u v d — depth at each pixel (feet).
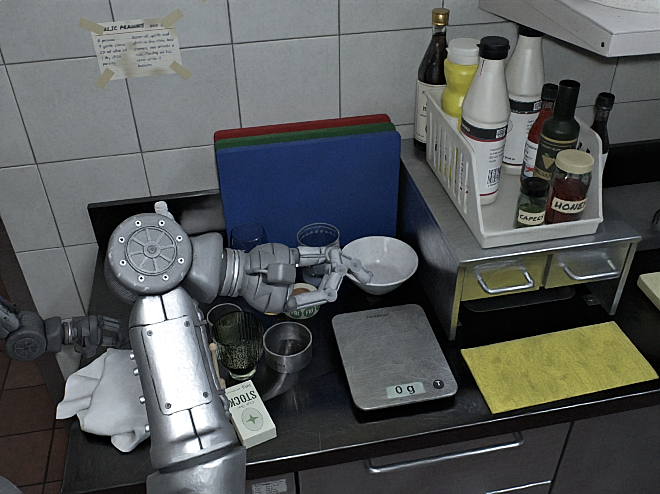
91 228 4.491
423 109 4.124
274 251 1.685
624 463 4.060
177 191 4.451
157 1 3.703
